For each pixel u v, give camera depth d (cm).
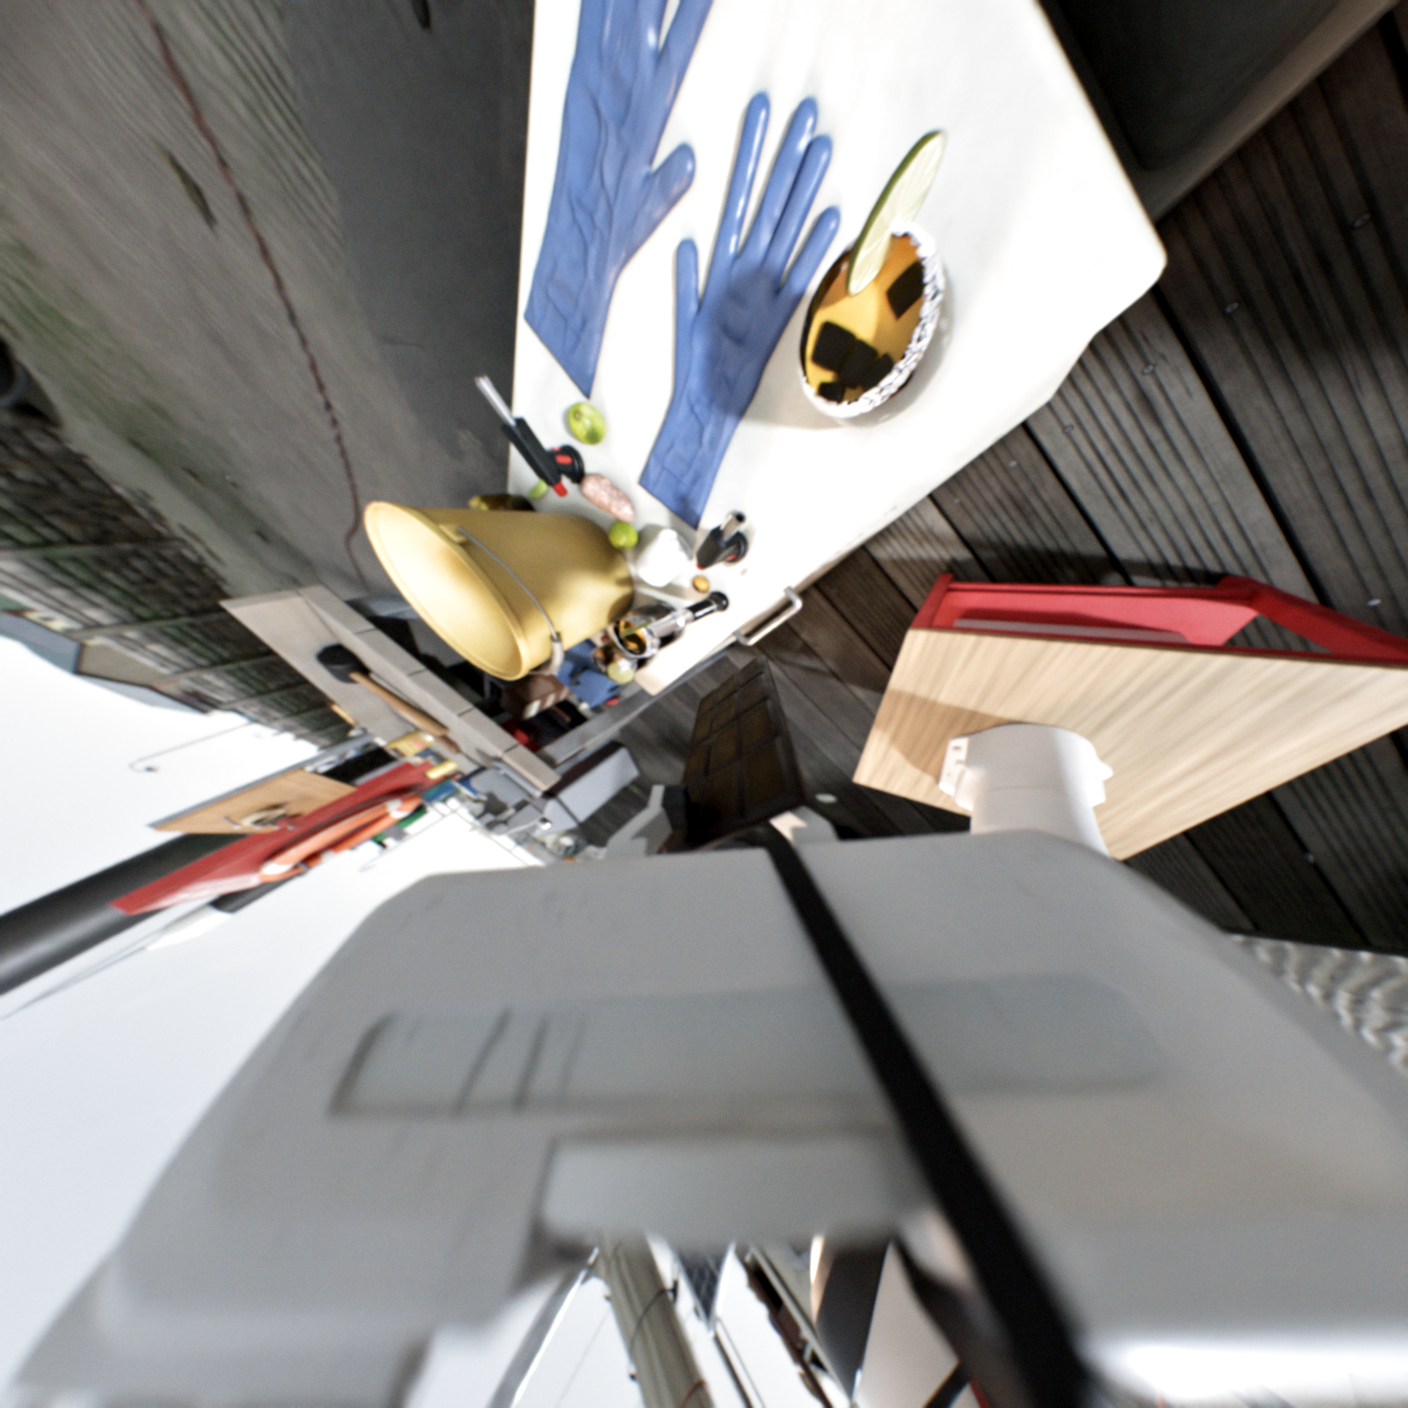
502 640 58.0
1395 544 45.3
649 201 25.8
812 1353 136.1
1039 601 57.6
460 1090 5.7
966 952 6.6
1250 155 34.9
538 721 151.3
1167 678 35.6
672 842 13.6
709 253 26.7
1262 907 87.8
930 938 6.8
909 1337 20.7
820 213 22.9
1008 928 6.9
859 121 20.1
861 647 94.3
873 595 83.2
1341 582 49.3
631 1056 5.9
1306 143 33.5
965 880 7.9
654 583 47.5
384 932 8.3
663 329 31.3
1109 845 52.5
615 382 36.4
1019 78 17.3
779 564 41.1
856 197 21.8
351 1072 6.1
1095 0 29.7
